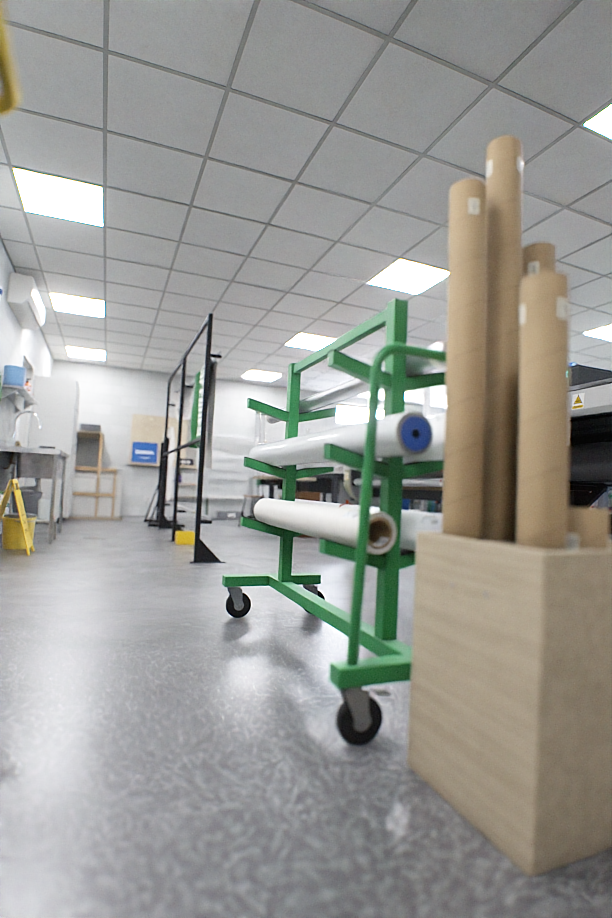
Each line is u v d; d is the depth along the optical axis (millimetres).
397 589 1454
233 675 1643
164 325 6416
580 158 2852
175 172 3200
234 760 1124
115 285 5144
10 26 2125
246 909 710
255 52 2253
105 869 771
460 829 911
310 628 2251
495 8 1964
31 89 2505
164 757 1119
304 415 2344
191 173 3206
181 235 4033
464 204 1137
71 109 2649
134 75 2407
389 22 2064
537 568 834
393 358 1480
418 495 4796
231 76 2395
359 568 1211
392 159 2979
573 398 2591
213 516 9423
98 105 2617
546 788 808
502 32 2073
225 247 4221
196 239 4099
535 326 911
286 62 2303
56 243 4242
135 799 958
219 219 3770
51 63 2336
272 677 1643
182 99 2562
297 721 1334
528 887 768
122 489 8833
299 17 2062
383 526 1422
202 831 878
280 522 1992
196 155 3015
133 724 1266
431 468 1521
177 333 6740
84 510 7662
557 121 2574
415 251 4134
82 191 3431
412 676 1143
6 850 793
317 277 4752
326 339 6696
